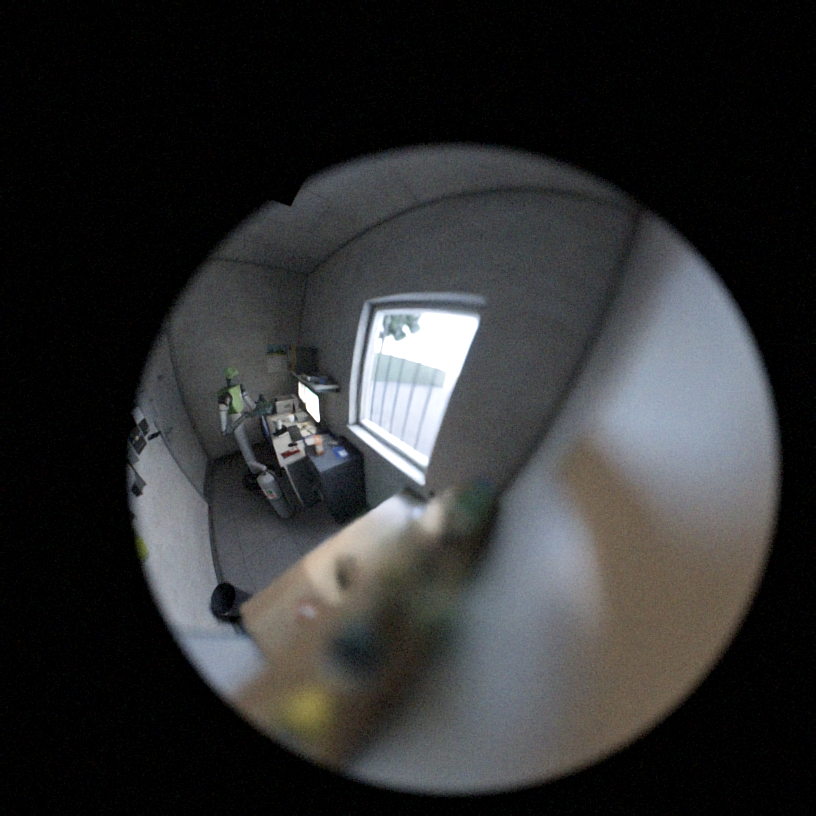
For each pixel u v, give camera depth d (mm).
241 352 655
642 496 58
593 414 180
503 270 327
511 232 202
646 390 72
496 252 285
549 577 115
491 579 232
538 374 486
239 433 783
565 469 203
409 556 333
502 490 769
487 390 608
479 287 405
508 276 335
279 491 982
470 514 334
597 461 129
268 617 206
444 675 101
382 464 1192
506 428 639
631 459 79
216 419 693
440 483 957
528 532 228
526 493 373
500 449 691
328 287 694
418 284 483
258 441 1480
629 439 86
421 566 271
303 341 1250
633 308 99
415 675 135
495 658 82
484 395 624
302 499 1247
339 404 1217
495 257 301
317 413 1285
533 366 481
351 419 1230
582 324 318
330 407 1340
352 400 1127
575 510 129
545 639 65
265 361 1038
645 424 70
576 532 109
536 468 412
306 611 291
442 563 254
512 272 319
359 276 551
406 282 494
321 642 119
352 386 1046
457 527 371
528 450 629
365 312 708
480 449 739
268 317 700
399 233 310
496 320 456
